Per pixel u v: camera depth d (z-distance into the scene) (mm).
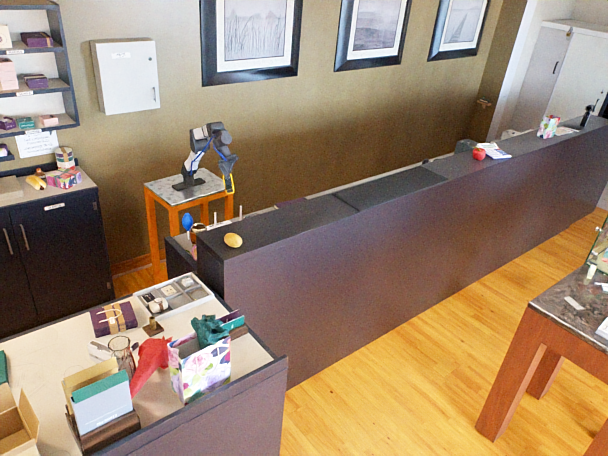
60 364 1674
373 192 2600
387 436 2586
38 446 1414
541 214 4083
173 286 2072
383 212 2543
